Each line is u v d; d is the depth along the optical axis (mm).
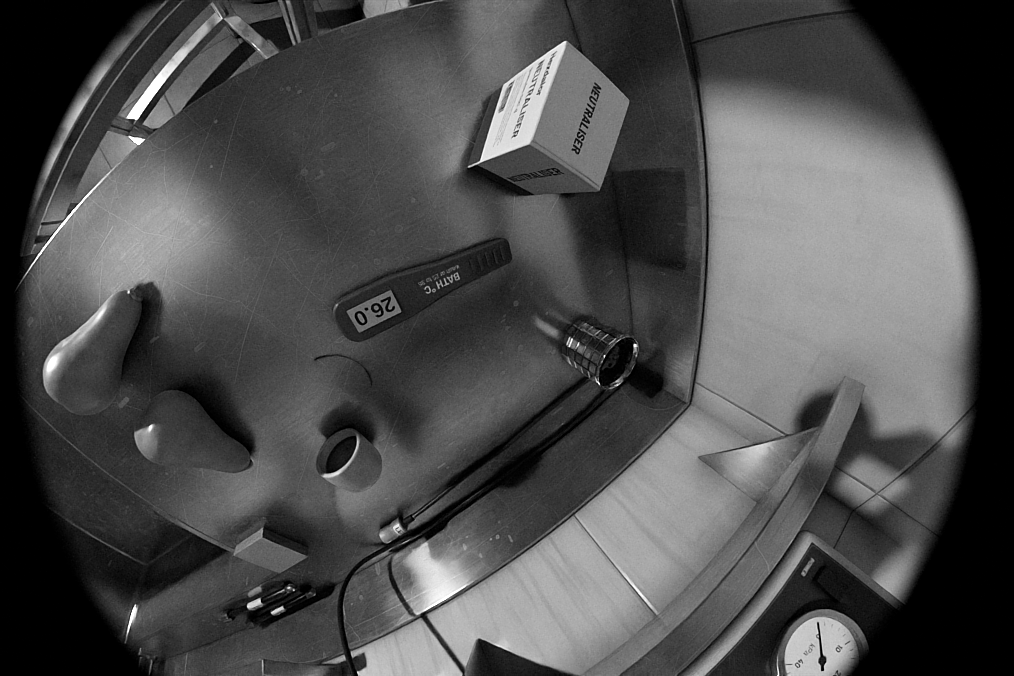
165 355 171
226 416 217
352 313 233
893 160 83
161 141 116
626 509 361
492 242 271
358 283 238
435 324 290
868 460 174
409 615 321
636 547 316
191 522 224
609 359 398
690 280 304
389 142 202
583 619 270
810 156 136
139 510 333
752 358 288
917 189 76
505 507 419
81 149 105
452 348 311
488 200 262
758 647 92
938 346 92
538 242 308
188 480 211
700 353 368
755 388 302
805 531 128
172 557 371
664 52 171
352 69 164
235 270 183
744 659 91
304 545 321
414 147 213
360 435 270
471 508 437
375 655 288
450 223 255
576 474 419
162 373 173
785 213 180
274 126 157
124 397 155
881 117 77
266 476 259
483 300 305
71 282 104
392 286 241
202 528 234
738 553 141
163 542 378
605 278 382
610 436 447
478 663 240
